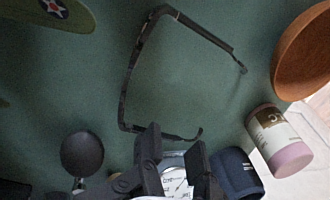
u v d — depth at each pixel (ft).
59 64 0.602
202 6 0.608
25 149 0.809
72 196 1.200
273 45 0.815
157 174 0.421
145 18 0.582
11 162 0.838
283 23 0.750
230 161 1.276
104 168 1.087
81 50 0.592
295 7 0.714
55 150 0.867
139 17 0.575
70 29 0.316
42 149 0.838
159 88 0.793
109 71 0.671
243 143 1.400
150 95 0.806
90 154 0.775
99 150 0.806
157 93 0.809
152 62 0.697
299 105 4.430
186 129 1.059
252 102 1.066
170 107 0.895
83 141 0.742
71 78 0.647
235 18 0.672
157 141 0.461
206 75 0.821
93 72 0.655
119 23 0.570
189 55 0.724
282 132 0.987
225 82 0.887
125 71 0.690
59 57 0.587
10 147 0.777
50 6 0.281
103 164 1.057
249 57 0.822
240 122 1.179
